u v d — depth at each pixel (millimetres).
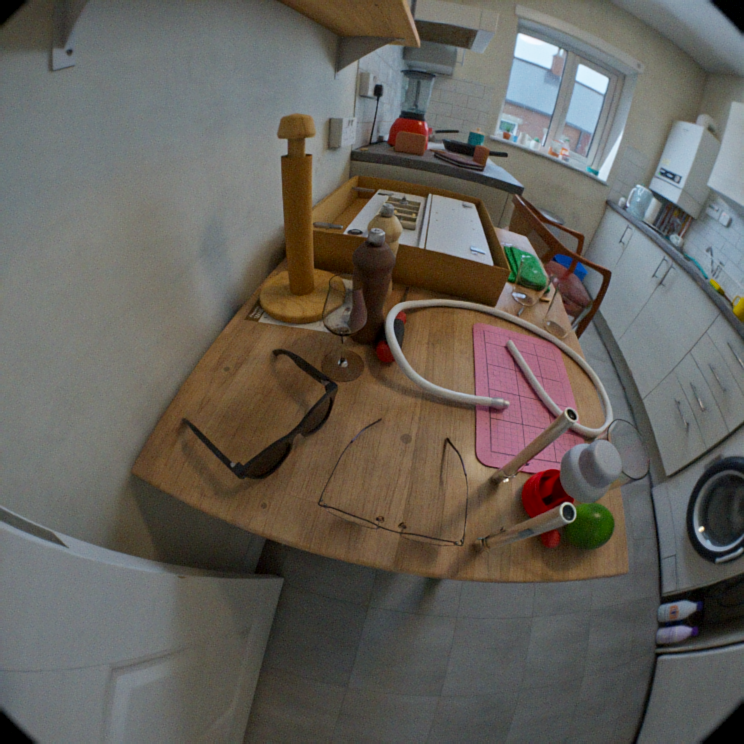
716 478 575
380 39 411
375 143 1055
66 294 163
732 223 709
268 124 371
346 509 275
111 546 233
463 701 491
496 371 416
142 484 303
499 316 508
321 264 552
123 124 146
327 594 750
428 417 357
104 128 129
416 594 767
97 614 103
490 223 650
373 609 728
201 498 261
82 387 200
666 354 1061
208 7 122
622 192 1502
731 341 608
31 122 57
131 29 75
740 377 544
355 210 802
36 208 103
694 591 553
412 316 485
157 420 328
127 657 114
